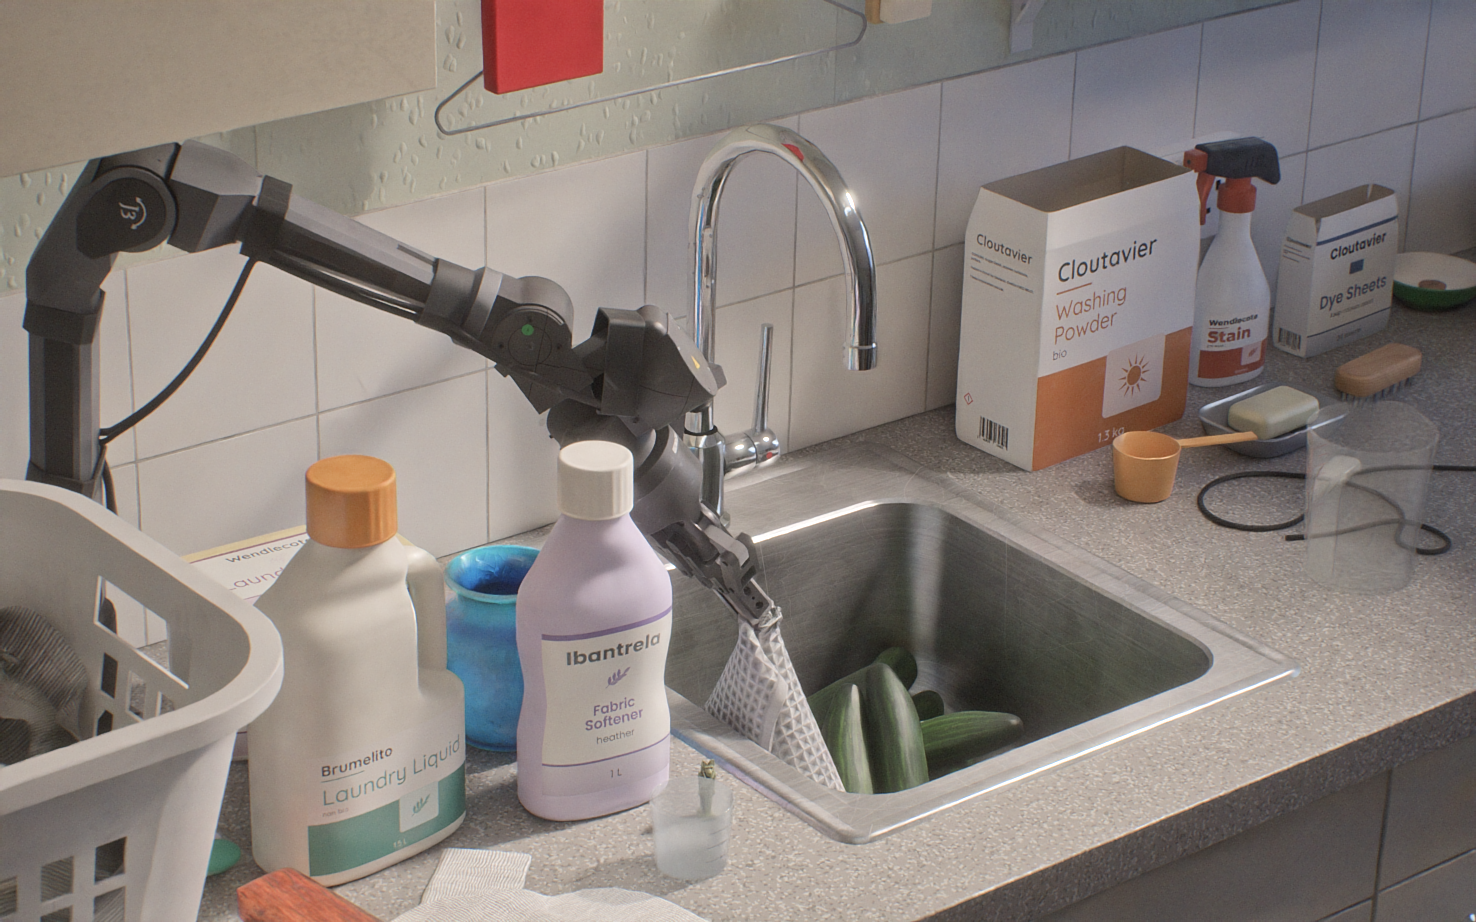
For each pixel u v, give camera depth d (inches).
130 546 82.13
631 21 101.64
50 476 89.52
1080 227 108.47
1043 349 109.13
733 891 87.14
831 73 107.39
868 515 108.55
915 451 112.30
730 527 106.45
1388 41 123.47
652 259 105.18
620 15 101.30
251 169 88.26
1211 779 93.05
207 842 78.47
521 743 89.59
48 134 77.03
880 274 111.57
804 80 106.79
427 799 87.73
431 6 82.35
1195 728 95.64
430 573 86.83
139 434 95.60
